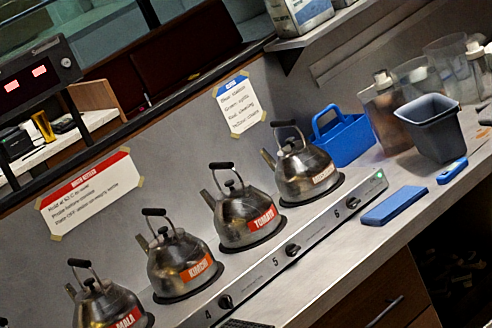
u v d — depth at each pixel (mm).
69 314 2834
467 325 2904
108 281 2544
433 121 2839
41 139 5396
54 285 2809
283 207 2910
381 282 2617
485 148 2878
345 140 3201
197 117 3082
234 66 3166
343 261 2591
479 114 3073
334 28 3397
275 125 2897
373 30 3491
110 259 2908
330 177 2876
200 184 3085
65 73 2794
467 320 2883
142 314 2543
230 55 7884
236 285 2592
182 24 7869
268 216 2749
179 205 3042
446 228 3335
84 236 2862
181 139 3048
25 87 2726
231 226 2735
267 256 2649
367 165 3137
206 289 2610
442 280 3020
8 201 2730
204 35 7953
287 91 3281
